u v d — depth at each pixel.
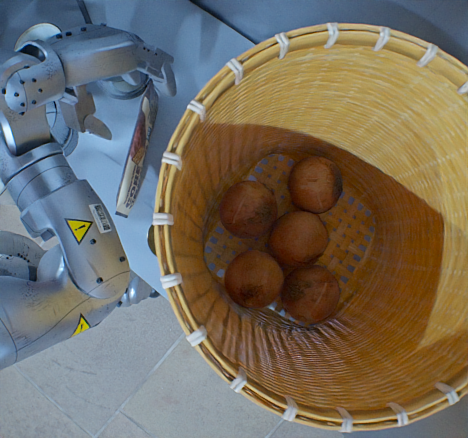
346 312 0.498
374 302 0.455
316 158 0.483
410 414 0.211
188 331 0.214
